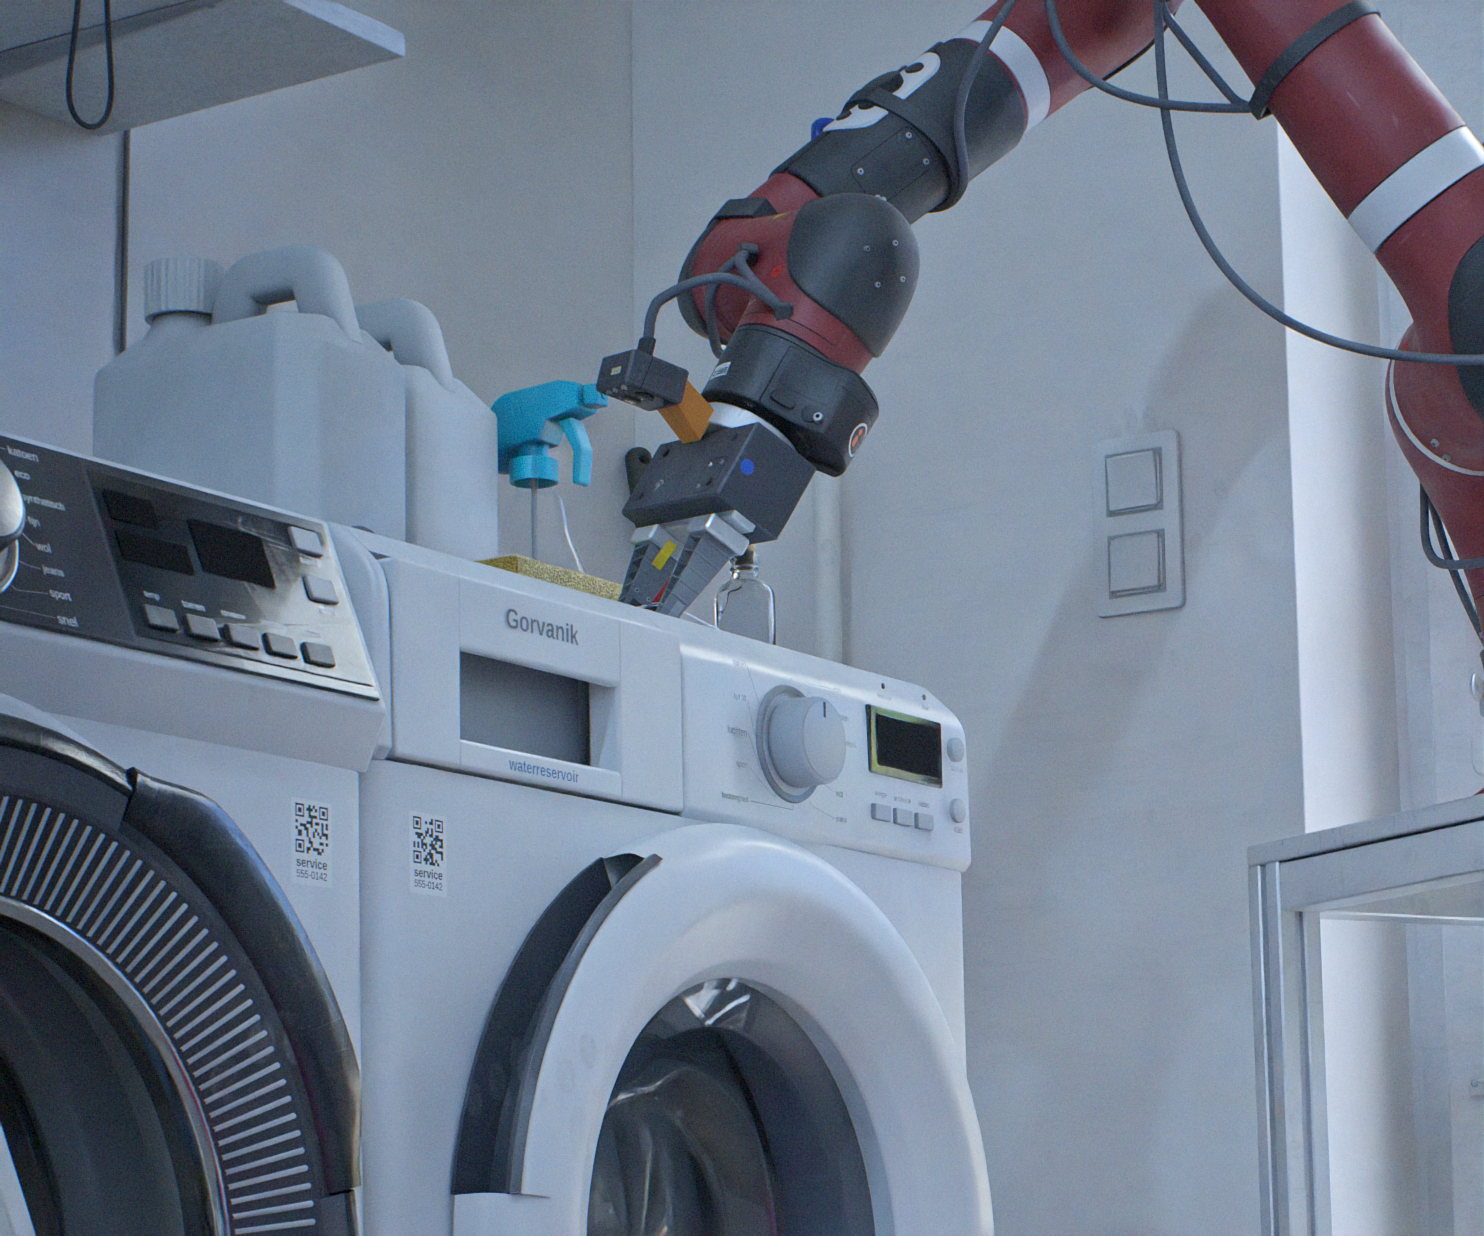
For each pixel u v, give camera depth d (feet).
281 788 5.491
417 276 9.678
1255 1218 9.421
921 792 7.307
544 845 6.136
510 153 10.113
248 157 9.065
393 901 5.749
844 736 6.891
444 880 5.873
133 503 5.299
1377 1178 9.695
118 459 7.260
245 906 5.159
